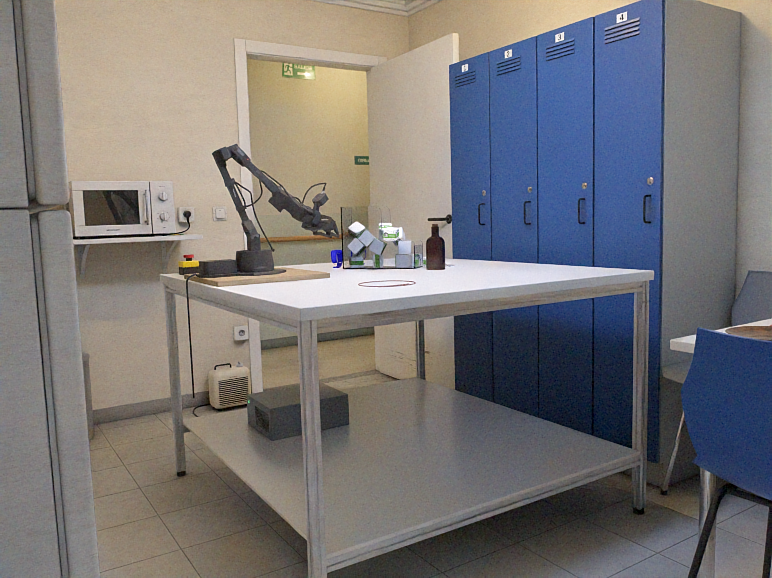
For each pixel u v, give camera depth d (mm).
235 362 3873
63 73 3272
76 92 3311
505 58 2920
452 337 3680
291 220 5433
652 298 2389
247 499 2475
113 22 3380
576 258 2673
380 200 4244
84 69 3323
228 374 3655
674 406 2462
